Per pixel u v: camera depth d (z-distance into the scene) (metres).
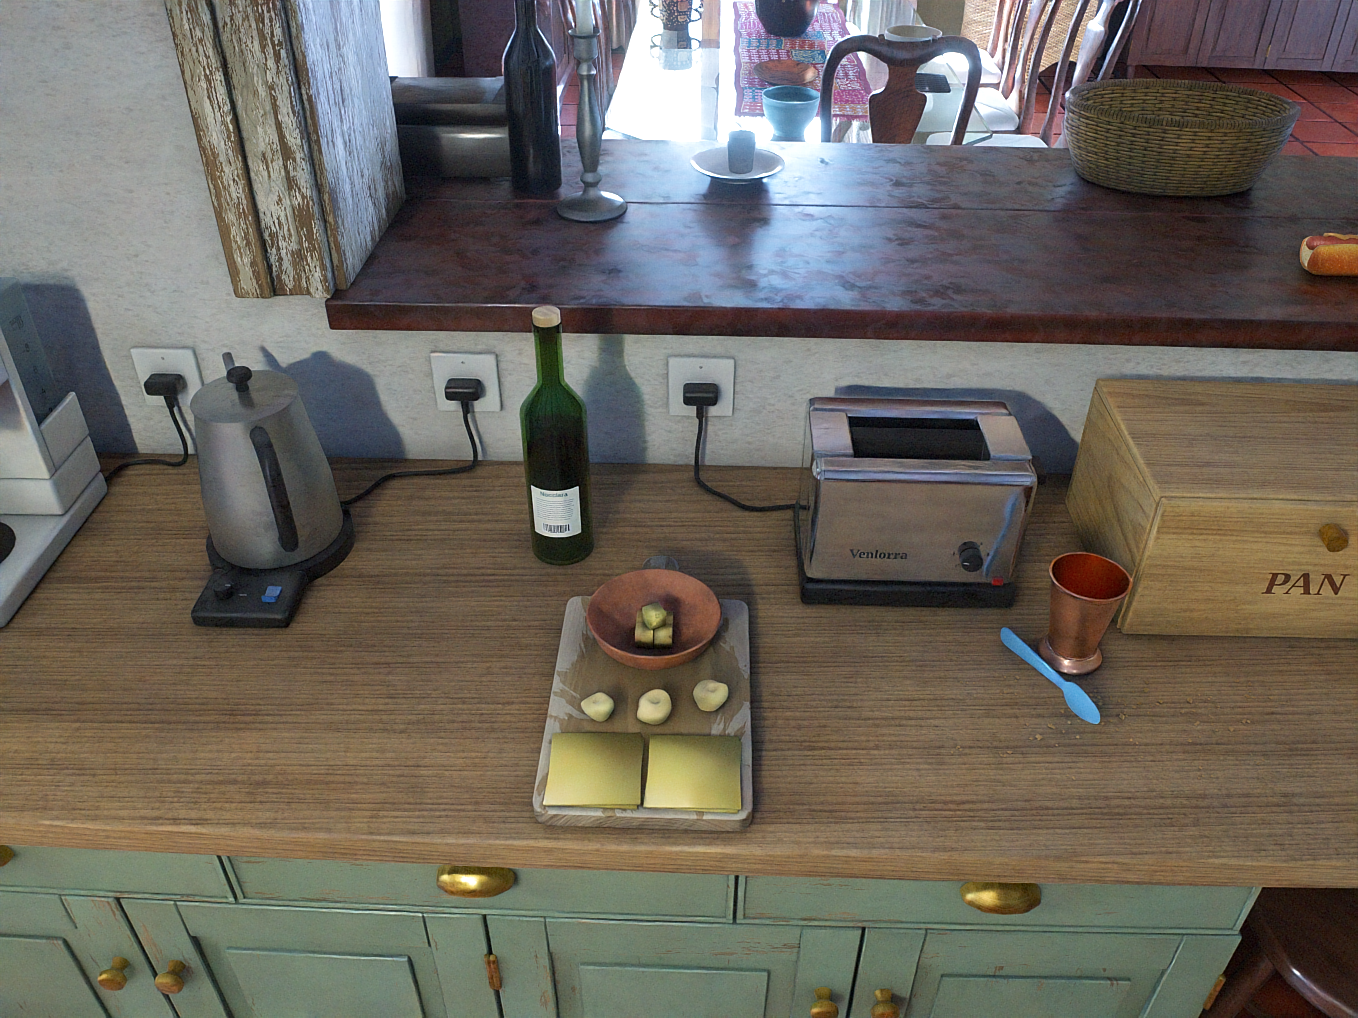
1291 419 1.237
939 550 1.205
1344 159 1.772
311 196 1.258
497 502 1.415
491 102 1.590
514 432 1.471
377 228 1.465
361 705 1.130
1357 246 1.371
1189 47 6.180
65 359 1.428
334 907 1.158
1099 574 1.165
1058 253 1.449
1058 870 0.991
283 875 1.126
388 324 1.343
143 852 1.113
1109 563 1.154
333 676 1.163
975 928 1.131
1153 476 1.144
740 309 1.316
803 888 1.105
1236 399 1.272
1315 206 1.599
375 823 1.011
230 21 1.152
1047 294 1.348
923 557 1.212
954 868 0.994
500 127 1.609
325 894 1.143
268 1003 1.278
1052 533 1.366
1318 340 1.309
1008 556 1.207
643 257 1.431
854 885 1.099
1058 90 3.763
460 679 1.161
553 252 1.444
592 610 1.159
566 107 5.812
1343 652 1.194
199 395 1.211
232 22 1.152
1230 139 1.543
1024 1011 1.228
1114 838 0.999
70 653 1.189
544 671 1.171
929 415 1.253
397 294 1.343
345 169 1.330
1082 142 1.617
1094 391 1.316
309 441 1.246
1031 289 1.359
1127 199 1.611
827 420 1.234
